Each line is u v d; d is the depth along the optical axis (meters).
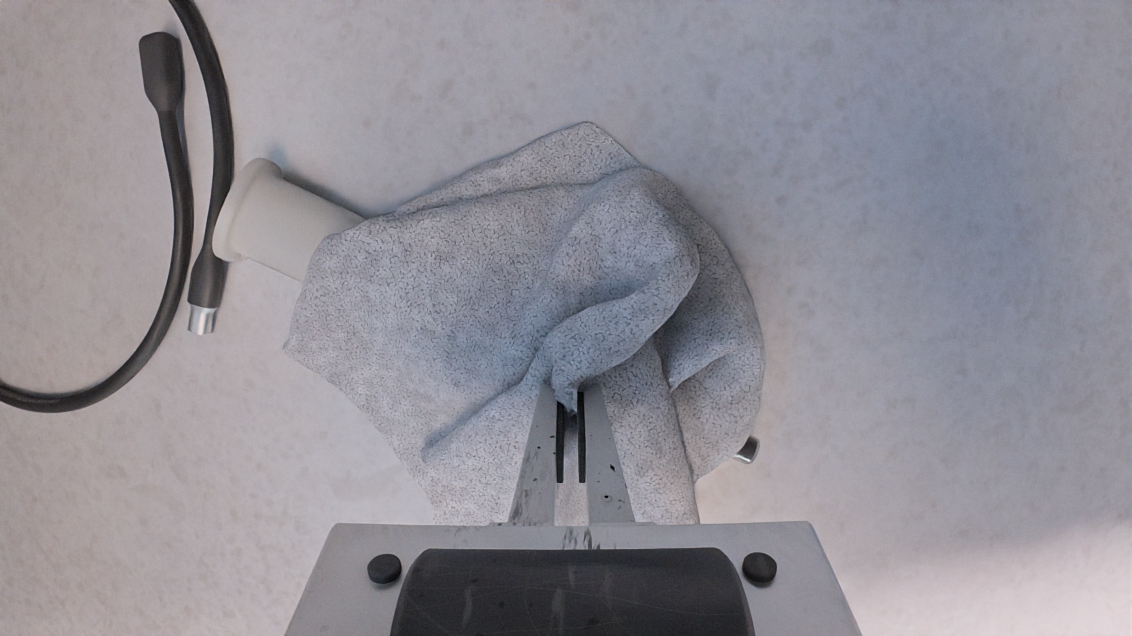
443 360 0.222
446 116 0.234
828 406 0.234
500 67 0.229
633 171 0.206
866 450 0.235
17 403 0.268
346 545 0.115
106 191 0.254
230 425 0.263
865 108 0.217
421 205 0.219
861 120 0.218
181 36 0.241
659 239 0.184
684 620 0.079
